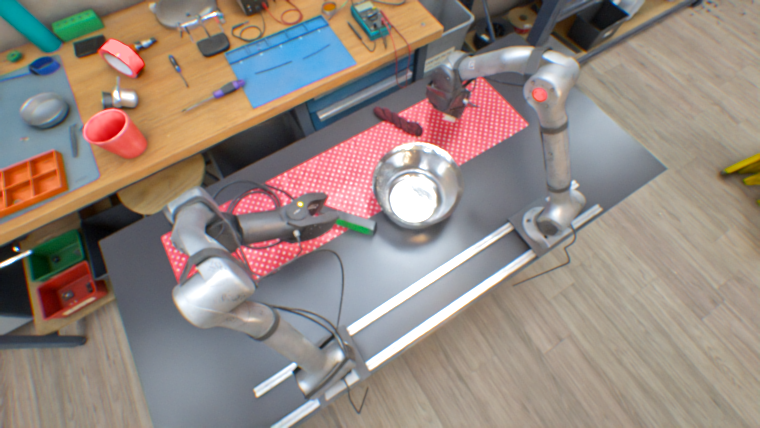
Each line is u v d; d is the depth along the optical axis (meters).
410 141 1.013
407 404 1.425
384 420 1.403
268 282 0.849
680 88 2.089
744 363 1.477
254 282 0.431
